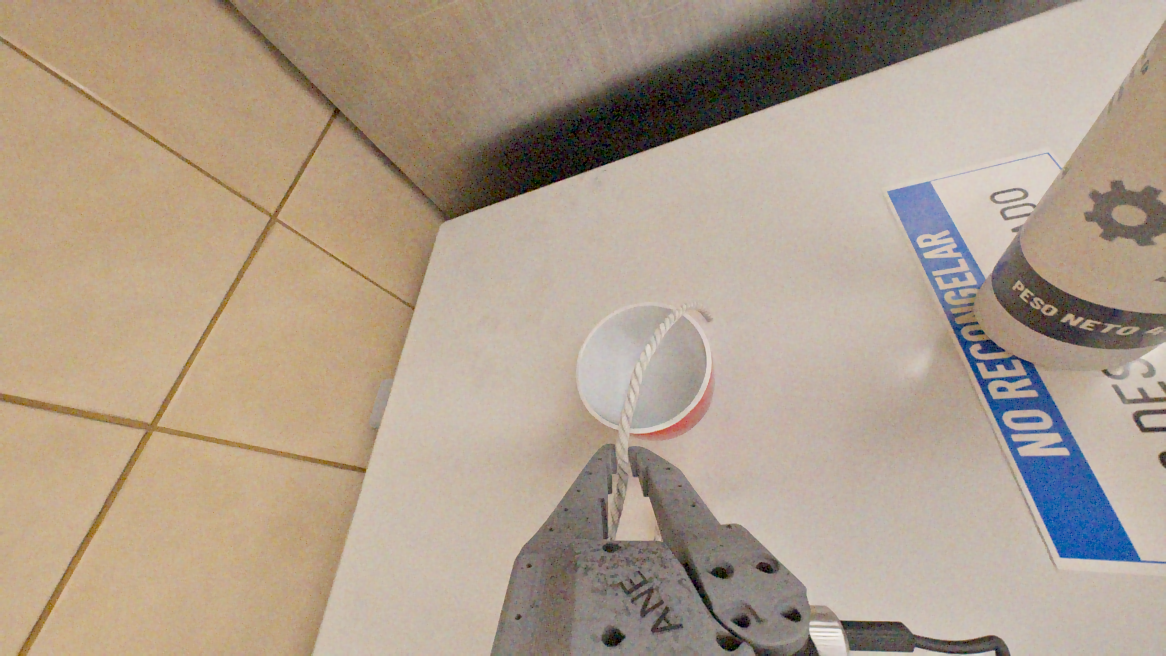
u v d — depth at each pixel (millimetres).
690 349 226
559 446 256
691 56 352
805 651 75
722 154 312
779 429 204
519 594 91
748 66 355
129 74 290
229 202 336
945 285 200
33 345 230
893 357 196
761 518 190
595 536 110
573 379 276
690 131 416
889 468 177
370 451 416
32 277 234
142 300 276
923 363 190
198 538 282
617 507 155
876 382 195
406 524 281
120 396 259
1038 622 138
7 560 210
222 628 285
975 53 254
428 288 408
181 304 295
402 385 355
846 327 213
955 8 307
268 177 368
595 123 415
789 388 211
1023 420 164
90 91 269
